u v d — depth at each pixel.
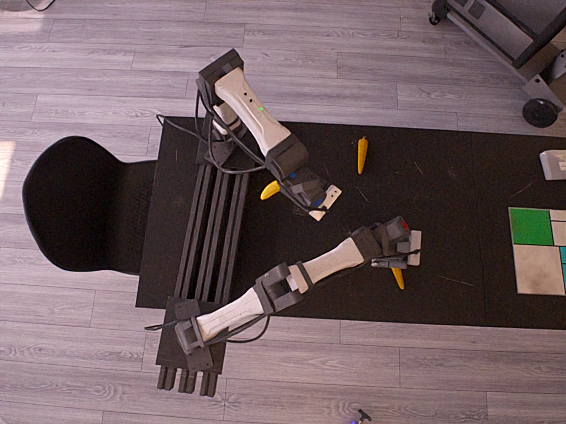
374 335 1.763
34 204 1.090
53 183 1.162
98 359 1.738
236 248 1.095
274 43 2.211
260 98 2.110
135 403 1.686
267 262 1.122
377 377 1.712
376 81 2.137
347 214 1.161
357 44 2.207
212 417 1.670
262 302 0.822
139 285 1.105
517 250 1.126
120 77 2.154
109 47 2.212
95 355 1.743
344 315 1.080
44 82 2.150
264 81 2.140
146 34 2.235
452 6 2.070
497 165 1.204
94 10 2.290
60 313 1.796
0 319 1.788
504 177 1.192
